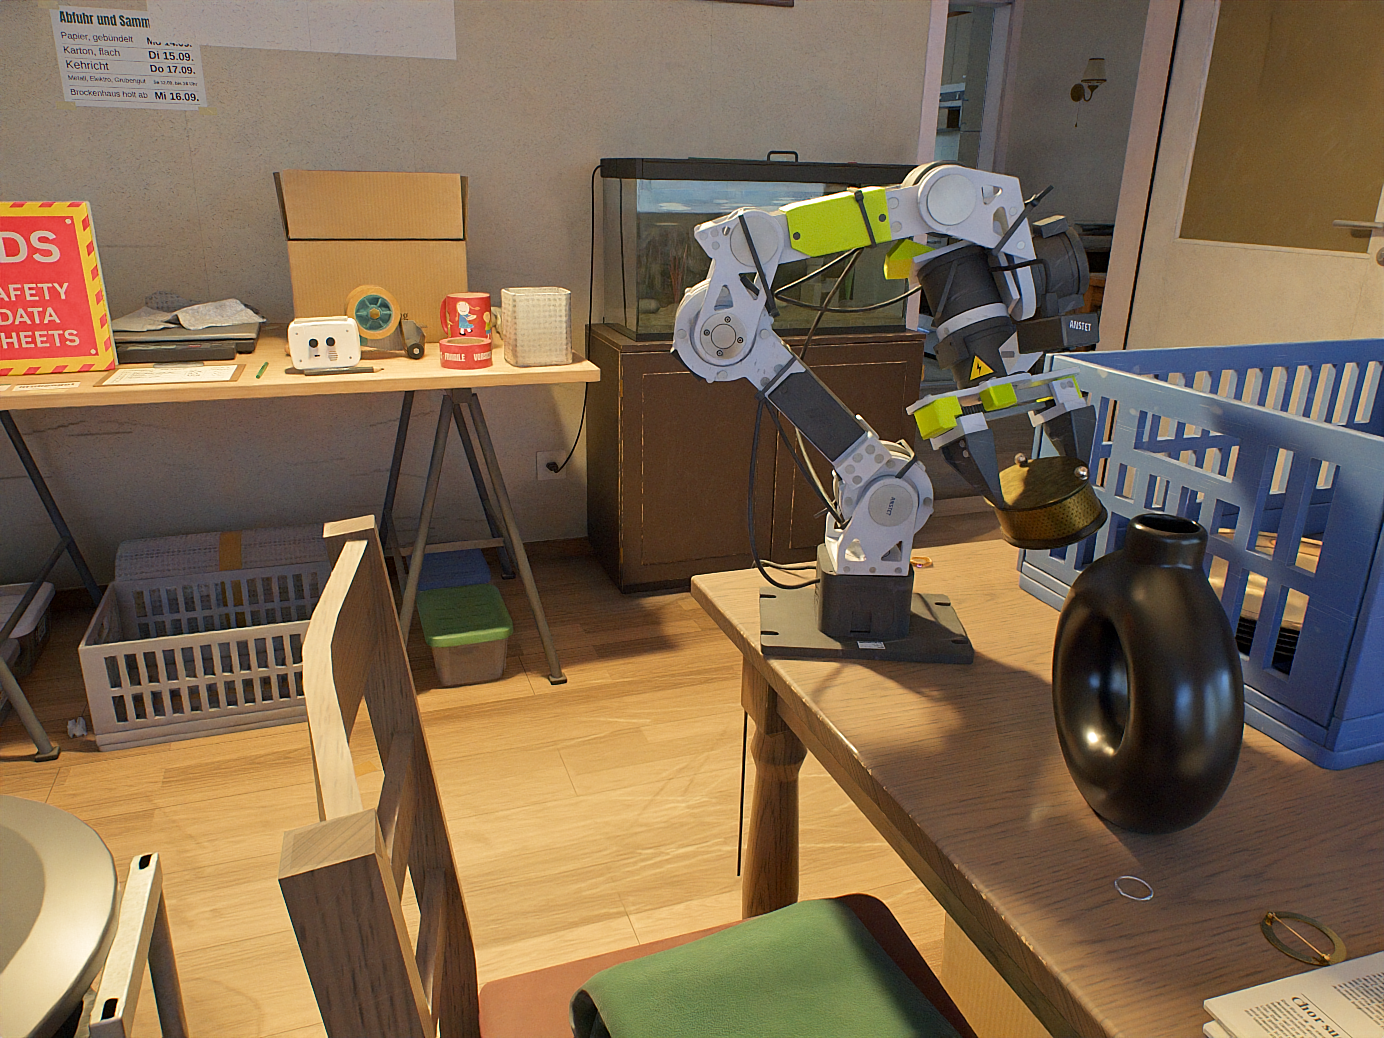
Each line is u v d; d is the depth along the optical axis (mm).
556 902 1628
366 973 378
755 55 2803
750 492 797
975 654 855
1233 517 1067
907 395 2856
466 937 819
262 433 2677
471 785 1931
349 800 404
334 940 369
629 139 2759
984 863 594
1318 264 2848
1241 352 997
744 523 2802
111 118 2345
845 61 2896
